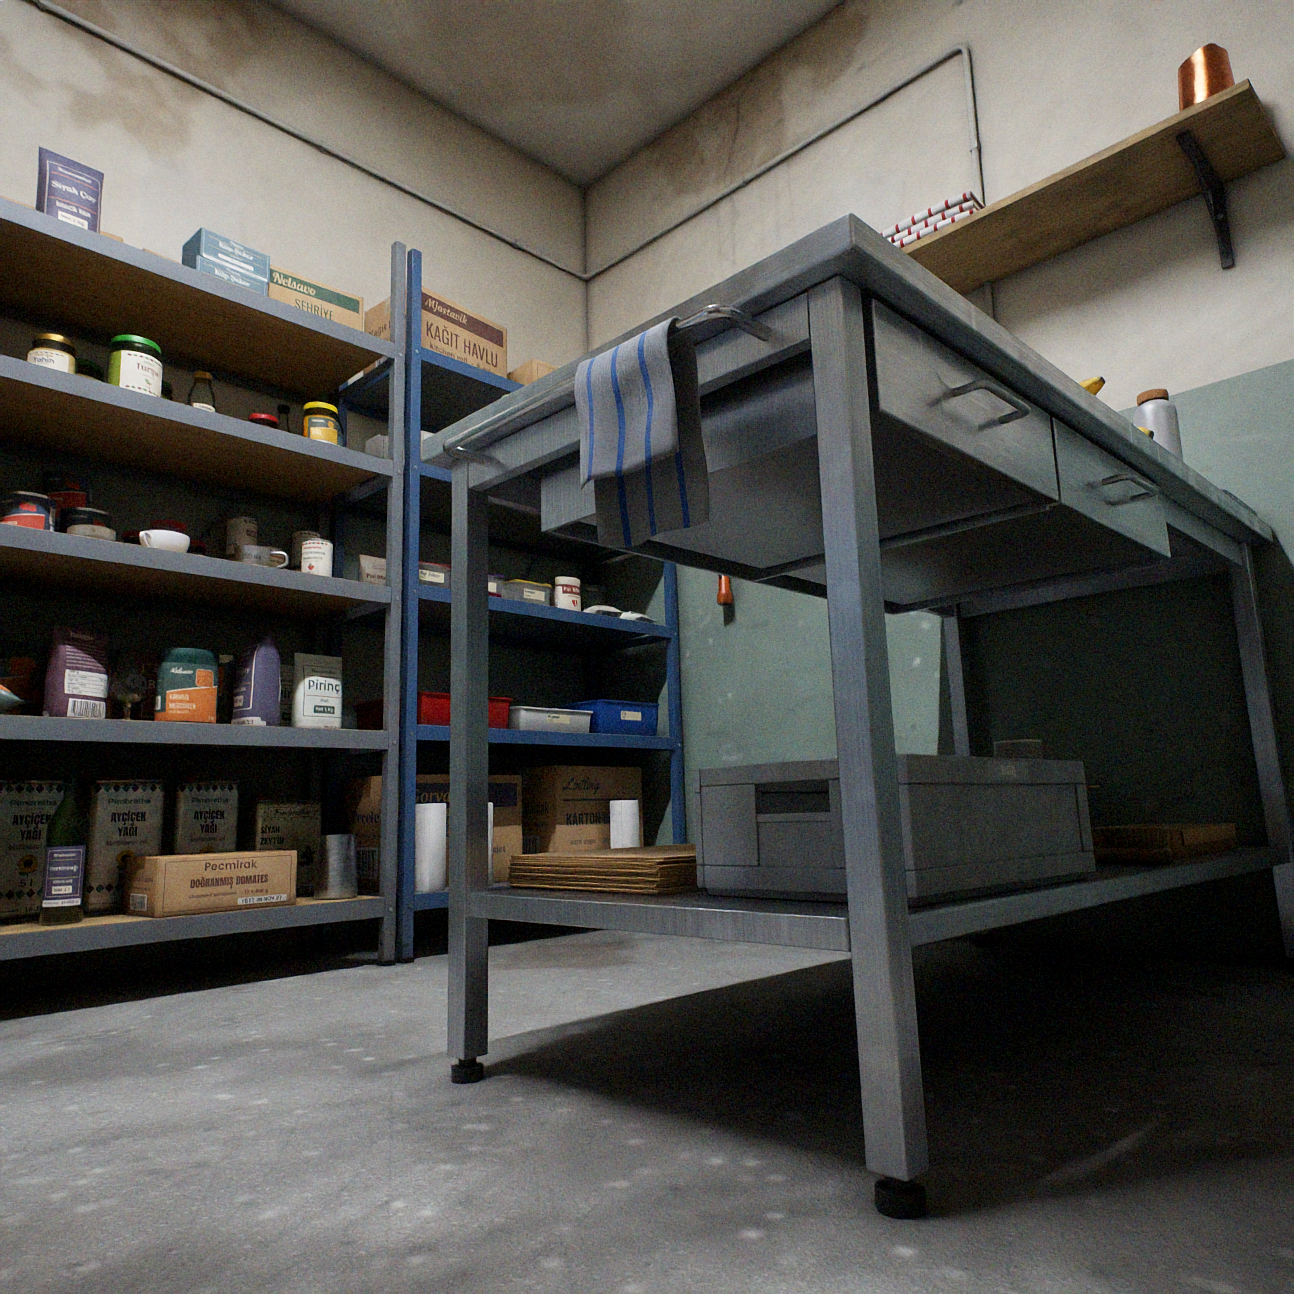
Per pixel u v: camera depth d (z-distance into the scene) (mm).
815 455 1098
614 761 3377
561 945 2540
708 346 1071
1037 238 2351
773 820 1061
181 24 2742
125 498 2439
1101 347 2328
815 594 1767
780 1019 1570
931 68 2757
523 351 3487
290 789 2628
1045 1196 844
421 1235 800
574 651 3432
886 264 948
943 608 2401
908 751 2573
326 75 3062
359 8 2984
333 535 2805
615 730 2986
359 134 3117
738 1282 705
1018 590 1781
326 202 2990
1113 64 2386
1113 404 2293
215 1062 1409
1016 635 2398
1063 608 2323
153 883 1979
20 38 2434
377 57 3172
